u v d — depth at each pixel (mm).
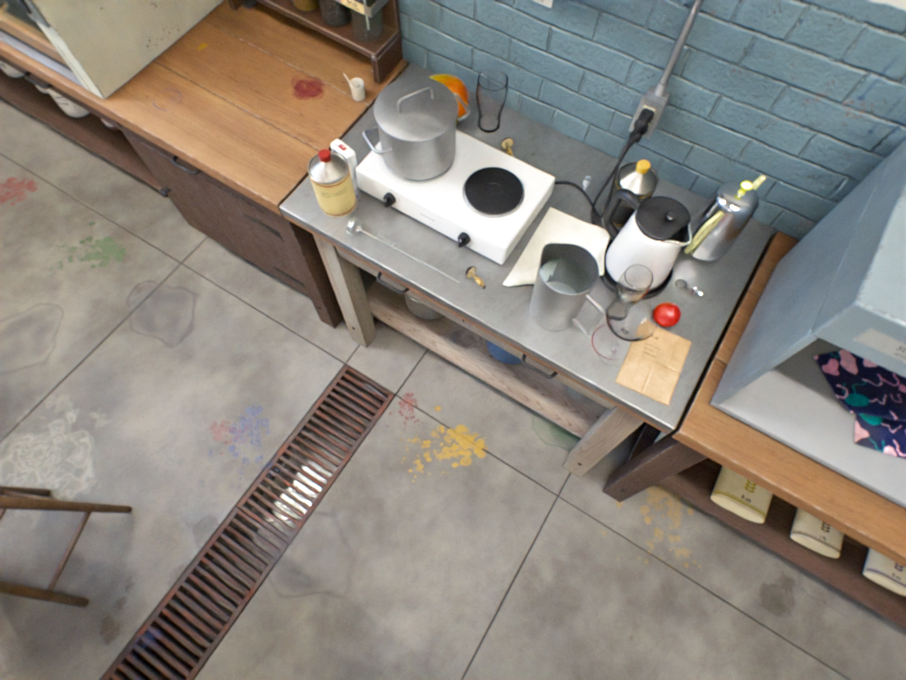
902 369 900
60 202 2621
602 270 1417
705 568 1998
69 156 2729
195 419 2207
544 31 1414
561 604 1946
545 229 1497
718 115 1339
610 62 1381
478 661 1877
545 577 1980
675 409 1295
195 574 2081
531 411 2226
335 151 1506
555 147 1613
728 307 1404
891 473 1212
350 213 1511
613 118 1501
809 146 1284
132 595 1956
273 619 1925
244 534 2186
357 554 2007
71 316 2386
